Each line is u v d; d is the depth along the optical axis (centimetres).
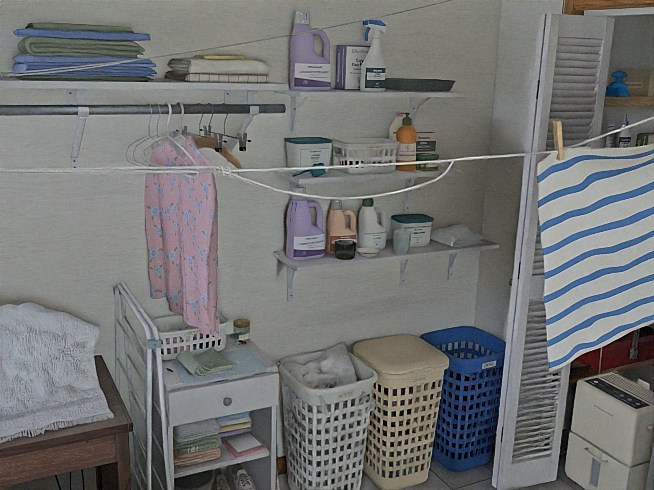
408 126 285.0
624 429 288.1
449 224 329.9
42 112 213.7
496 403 323.3
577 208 135.9
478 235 318.2
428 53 302.4
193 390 245.7
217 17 258.3
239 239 283.6
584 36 265.4
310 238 279.2
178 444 256.9
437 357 302.8
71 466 210.7
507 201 321.7
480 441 325.3
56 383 226.1
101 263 260.8
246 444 271.2
